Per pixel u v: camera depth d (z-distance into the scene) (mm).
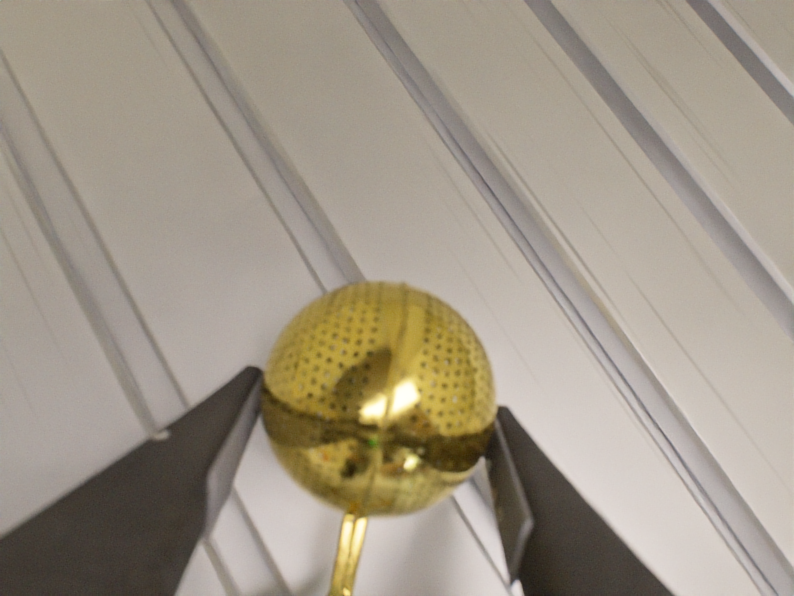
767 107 192
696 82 192
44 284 146
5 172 153
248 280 153
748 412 158
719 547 146
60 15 170
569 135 179
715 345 163
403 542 138
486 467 122
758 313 168
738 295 169
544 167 174
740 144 186
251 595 141
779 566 149
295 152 166
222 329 148
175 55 171
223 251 154
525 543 96
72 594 66
